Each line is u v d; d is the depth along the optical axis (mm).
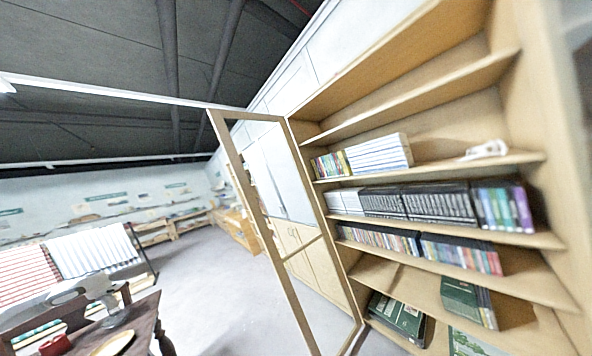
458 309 602
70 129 2313
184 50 1448
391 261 1001
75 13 1028
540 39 259
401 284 812
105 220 3669
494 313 572
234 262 2195
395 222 637
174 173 4709
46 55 1244
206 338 1139
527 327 533
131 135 2910
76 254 1711
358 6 711
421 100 502
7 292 1434
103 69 1467
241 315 1276
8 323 1867
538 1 245
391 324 895
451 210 510
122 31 1188
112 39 1229
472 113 560
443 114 615
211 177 4924
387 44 459
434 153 676
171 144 3822
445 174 673
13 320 1908
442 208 526
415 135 704
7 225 2895
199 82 1904
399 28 418
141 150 3800
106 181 3790
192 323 1300
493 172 571
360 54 500
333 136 799
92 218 3433
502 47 391
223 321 1255
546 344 483
